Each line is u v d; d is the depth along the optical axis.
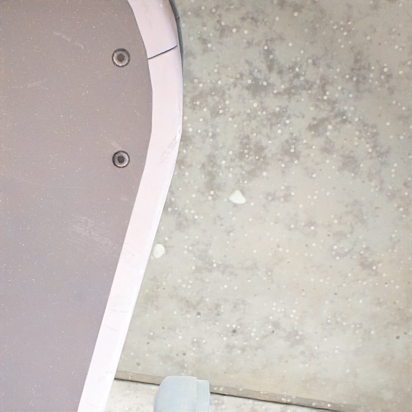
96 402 0.476
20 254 0.446
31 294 0.454
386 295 0.714
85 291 0.451
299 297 0.720
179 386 0.240
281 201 0.691
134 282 0.448
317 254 0.705
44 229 0.440
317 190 0.685
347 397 0.751
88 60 0.407
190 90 0.663
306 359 0.740
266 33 0.644
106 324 0.458
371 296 0.715
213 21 0.644
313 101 0.660
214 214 0.699
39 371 0.470
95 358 0.466
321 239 0.700
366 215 0.690
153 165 0.424
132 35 0.401
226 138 0.675
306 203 0.690
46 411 0.479
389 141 0.667
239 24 0.643
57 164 0.427
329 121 0.665
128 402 0.768
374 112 0.660
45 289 0.452
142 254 0.442
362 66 0.648
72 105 0.415
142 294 0.729
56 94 0.414
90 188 0.430
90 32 0.402
